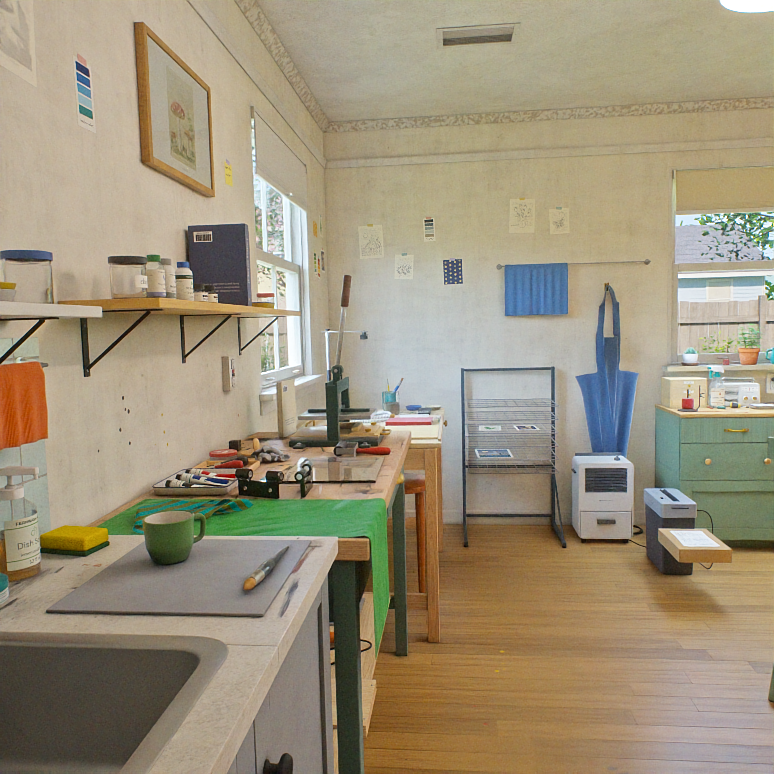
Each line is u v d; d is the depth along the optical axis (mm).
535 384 4072
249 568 1026
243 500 1462
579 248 3977
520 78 3383
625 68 3284
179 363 1878
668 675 2343
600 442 3978
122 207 1566
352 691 1276
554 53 3080
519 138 3957
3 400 1058
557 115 3900
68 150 1348
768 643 2555
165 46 1762
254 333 2594
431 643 2624
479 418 3794
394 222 4073
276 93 2986
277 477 1535
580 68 3270
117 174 1545
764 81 3514
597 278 3982
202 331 2055
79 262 1381
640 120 3881
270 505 1483
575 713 2130
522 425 3949
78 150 1384
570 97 3687
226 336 2272
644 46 3027
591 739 1996
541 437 4096
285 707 919
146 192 1691
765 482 3533
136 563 1061
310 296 3633
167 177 1819
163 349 1775
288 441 2332
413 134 4016
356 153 4060
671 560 3257
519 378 4079
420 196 4044
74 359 1357
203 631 826
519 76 3355
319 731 1140
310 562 1060
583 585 3164
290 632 842
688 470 3567
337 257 4126
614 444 3930
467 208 4022
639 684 2290
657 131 3877
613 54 3109
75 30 1381
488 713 2142
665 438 3812
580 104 3810
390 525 3700
